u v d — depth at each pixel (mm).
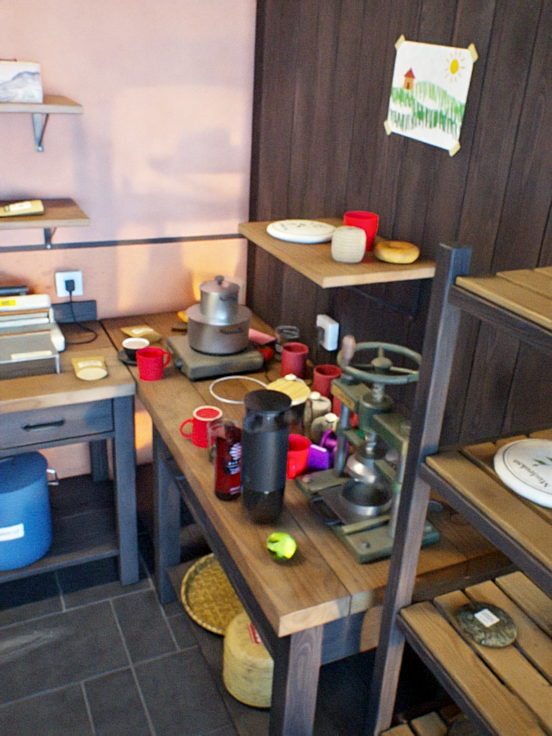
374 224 1672
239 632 1860
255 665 1781
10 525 2201
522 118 1354
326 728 1807
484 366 1544
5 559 2247
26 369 2145
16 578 2265
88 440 2153
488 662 1160
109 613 2324
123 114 2314
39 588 2412
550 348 843
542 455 1091
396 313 1829
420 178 1664
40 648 2180
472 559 1450
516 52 1348
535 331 862
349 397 1501
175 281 2630
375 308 1917
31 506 2226
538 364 1397
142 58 2270
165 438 1883
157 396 2028
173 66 2320
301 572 1382
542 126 1312
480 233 1502
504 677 1129
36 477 2224
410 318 1757
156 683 2084
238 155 2535
